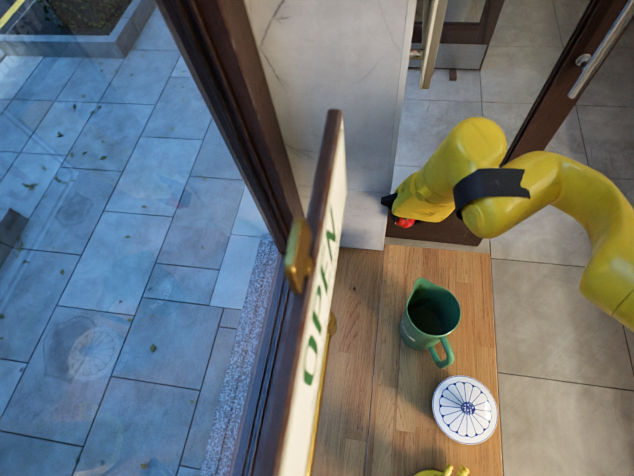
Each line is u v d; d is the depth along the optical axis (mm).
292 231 182
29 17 2949
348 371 778
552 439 1391
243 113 459
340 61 436
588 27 787
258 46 434
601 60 784
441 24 457
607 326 1561
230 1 354
